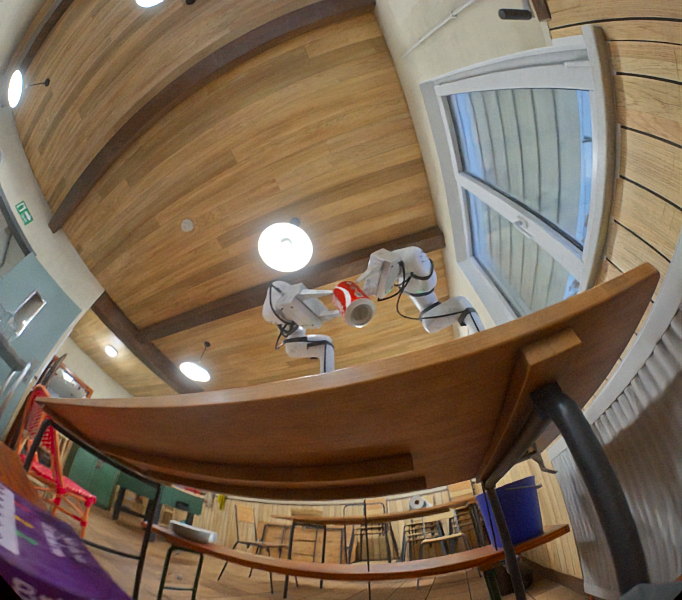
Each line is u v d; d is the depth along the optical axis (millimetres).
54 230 1724
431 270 760
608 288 176
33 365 1144
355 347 3040
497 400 258
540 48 315
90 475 2159
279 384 243
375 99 1540
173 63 1226
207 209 1977
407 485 480
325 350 826
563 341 179
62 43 690
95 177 1541
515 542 407
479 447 375
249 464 395
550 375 195
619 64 161
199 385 3628
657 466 152
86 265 2213
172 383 3179
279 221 2083
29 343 1173
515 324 200
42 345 1311
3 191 981
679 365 156
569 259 626
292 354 876
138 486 2169
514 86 553
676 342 165
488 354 200
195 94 1411
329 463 370
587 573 203
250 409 247
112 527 1298
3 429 572
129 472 672
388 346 3048
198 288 2470
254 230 2120
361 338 2946
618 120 233
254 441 310
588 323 187
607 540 61
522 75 490
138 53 1091
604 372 266
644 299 175
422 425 280
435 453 365
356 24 1204
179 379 3296
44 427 402
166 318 2731
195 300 2565
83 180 1497
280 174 1850
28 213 1379
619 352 237
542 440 440
